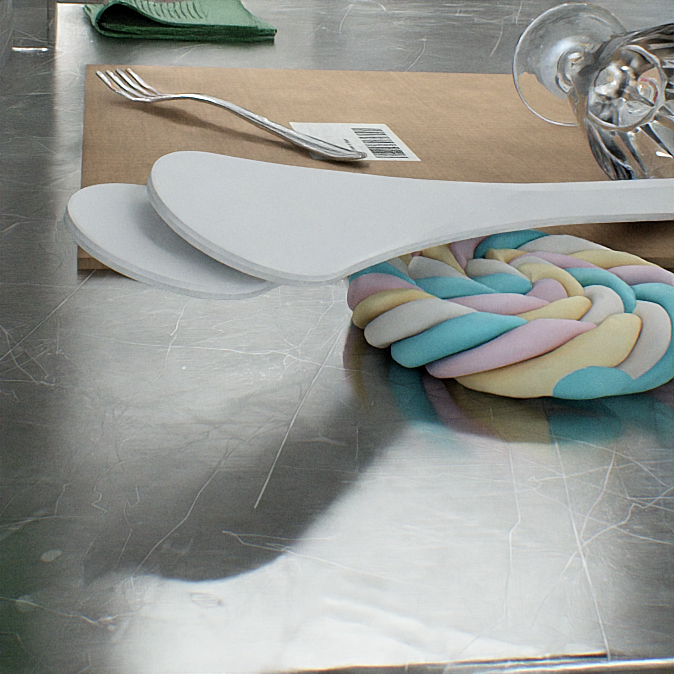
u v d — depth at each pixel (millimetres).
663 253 452
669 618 241
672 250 457
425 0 1211
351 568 252
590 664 227
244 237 300
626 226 483
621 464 301
